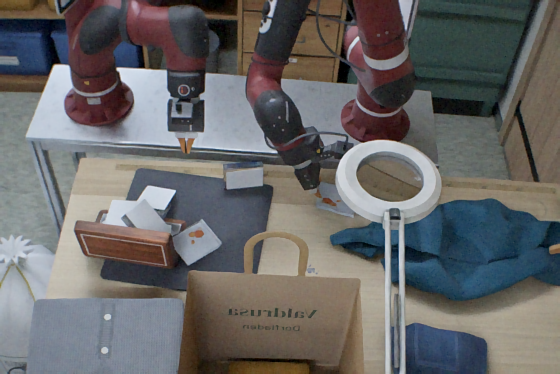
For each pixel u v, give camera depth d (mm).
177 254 1643
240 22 2942
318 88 2173
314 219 1786
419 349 1535
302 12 1557
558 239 1766
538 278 1711
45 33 3052
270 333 1436
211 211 1767
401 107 2036
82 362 1351
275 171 1870
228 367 1459
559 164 2628
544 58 2797
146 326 1412
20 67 3147
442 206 1778
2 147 3049
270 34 1578
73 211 1739
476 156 3250
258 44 1607
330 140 2043
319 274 1689
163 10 1405
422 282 1635
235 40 3606
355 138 2050
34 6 2904
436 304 1666
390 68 1606
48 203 2201
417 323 1580
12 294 2036
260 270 1682
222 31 3643
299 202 1815
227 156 2017
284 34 1575
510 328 1643
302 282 1285
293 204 1809
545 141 2774
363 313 1635
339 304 1346
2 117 3158
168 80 1449
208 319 1390
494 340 1621
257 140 2019
